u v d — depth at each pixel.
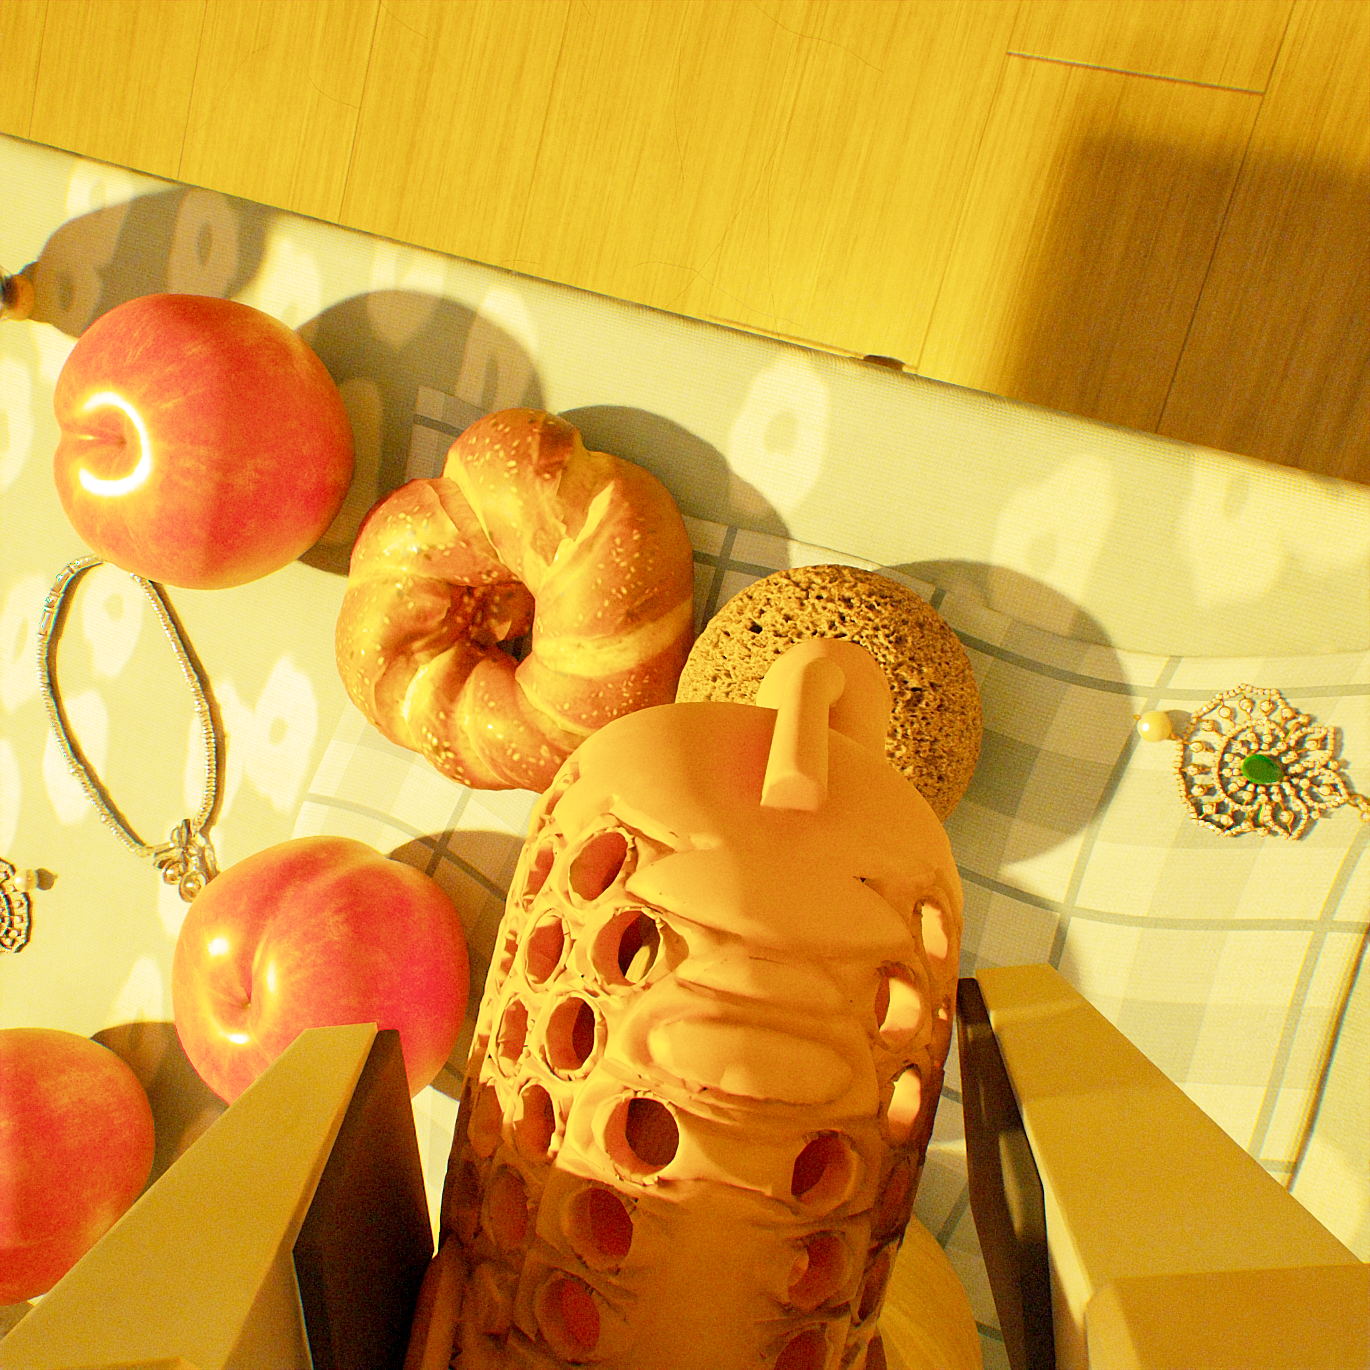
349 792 0.548
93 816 0.596
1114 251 1.298
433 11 1.535
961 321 1.351
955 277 1.351
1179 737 0.433
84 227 0.577
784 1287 0.129
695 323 0.490
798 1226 0.129
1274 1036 0.431
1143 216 1.287
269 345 0.489
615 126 1.468
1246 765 0.423
